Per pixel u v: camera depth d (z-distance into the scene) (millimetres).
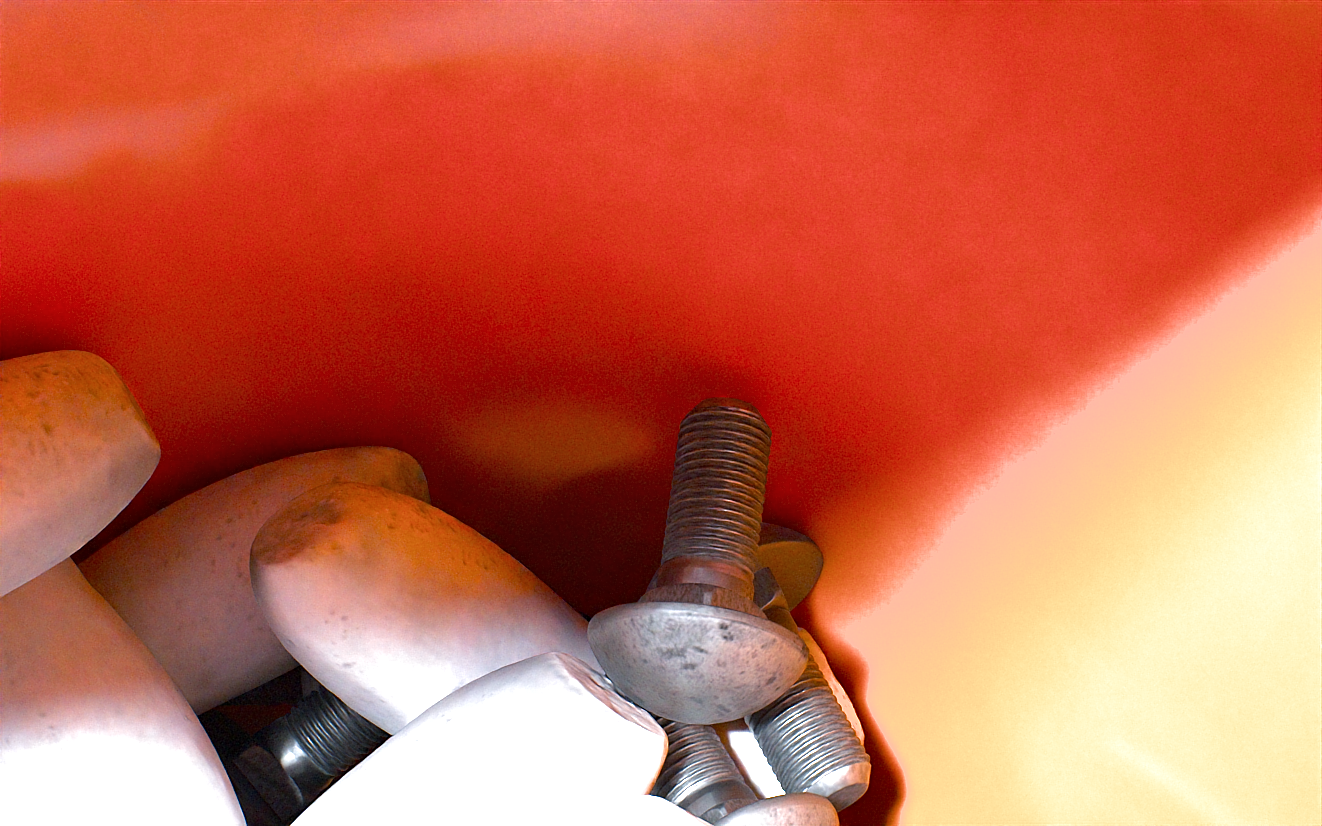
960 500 319
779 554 349
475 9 308
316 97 323
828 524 353
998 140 274
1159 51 242
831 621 369
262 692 398
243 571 361
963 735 343
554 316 355
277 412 378
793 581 360
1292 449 236
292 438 384
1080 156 262
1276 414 238
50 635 335
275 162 333
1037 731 316
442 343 366
